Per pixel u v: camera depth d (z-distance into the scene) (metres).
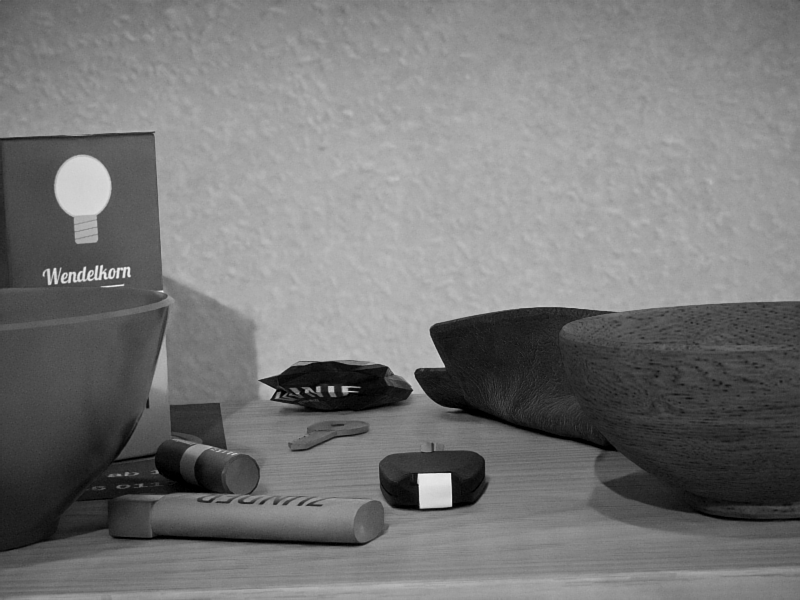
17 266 0.667
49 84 0.849
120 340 0.538
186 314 0.856
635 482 0.616
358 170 0.849
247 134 0.849
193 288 0.855
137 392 0.558
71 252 0.679
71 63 0.848
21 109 0.850
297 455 0.697
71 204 0.679
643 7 0.839
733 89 0.842
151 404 0.702
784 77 0.841
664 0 0.839
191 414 0.808
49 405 0.525
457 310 0.853
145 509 0.558
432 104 0.845
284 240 0.852
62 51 0.847
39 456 0.530
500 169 0.847
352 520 0.534
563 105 0.844
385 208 0.850
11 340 0.511
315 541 0.542
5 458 0.524
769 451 0.517
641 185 0.846
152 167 0.699
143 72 0.847
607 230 0.849
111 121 0.849
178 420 0.792
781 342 0.616
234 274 0.854
